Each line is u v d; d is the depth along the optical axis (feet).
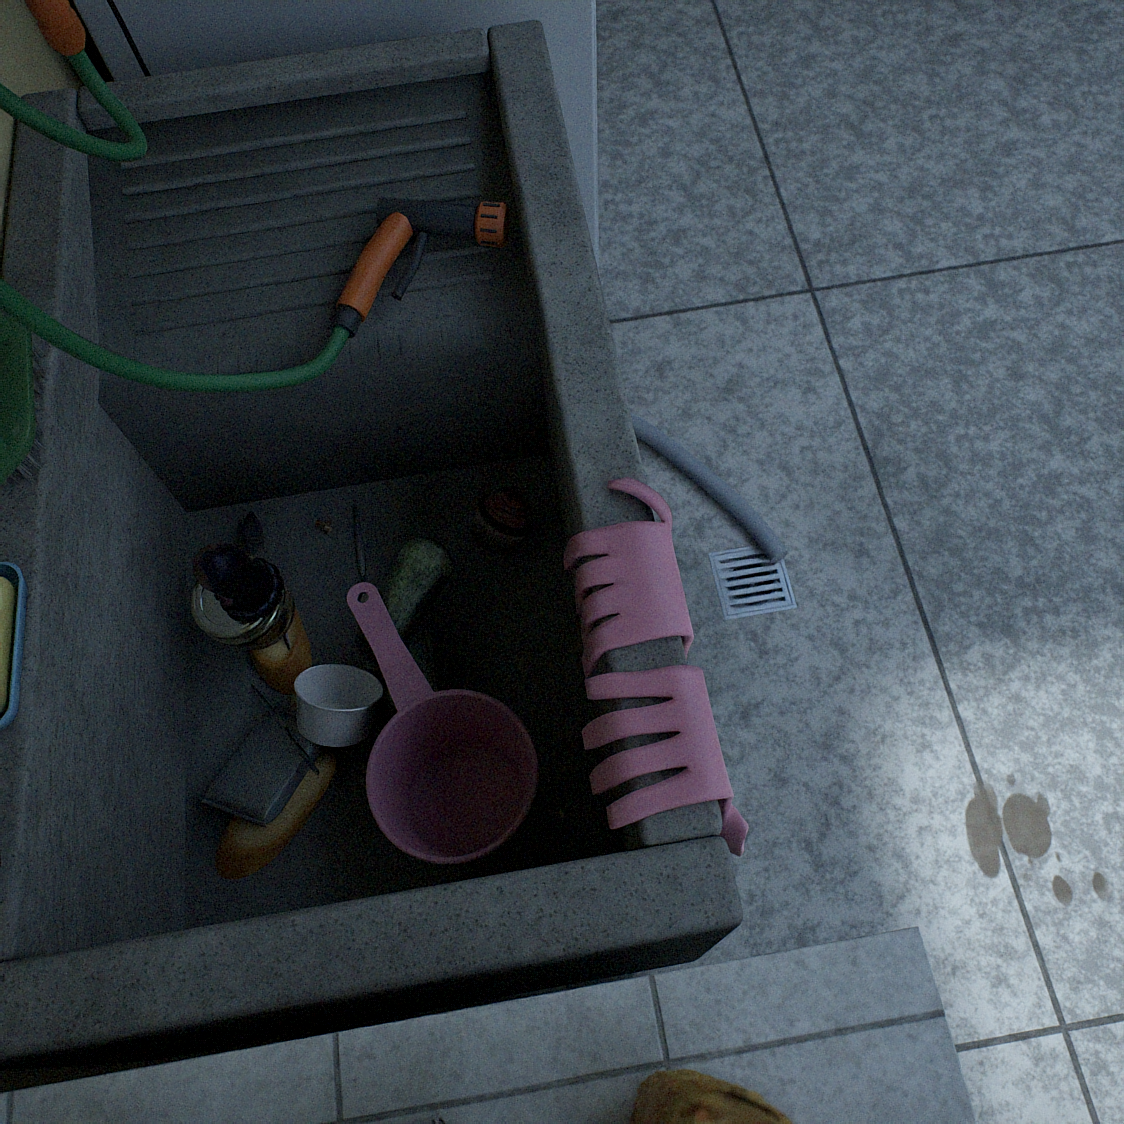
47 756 2.451
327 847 3.203
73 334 2.326
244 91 3.326
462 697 3.026
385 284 3.229
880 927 4.506
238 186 3.311
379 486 3.768
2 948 2.172
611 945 2.132
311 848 3.204
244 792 3.122
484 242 3.147
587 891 2.174
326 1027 3.065
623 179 6.508
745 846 4.680
